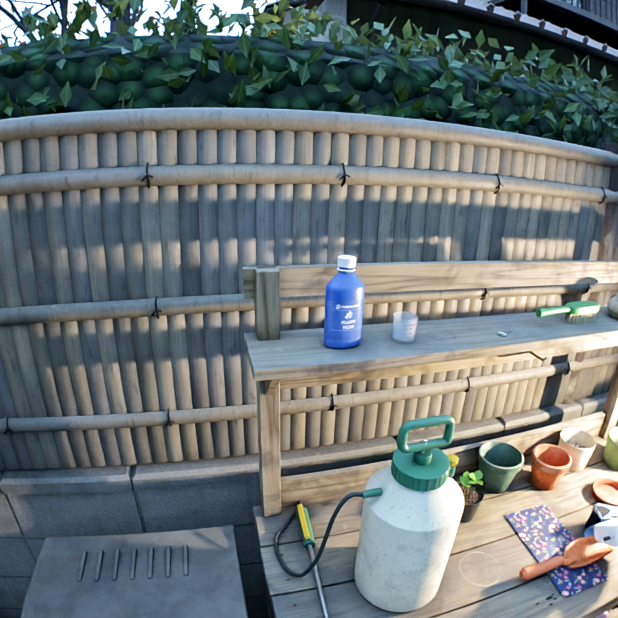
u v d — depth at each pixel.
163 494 1.153
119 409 1.064
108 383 1.036
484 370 1.328
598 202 1.234
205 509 1.205
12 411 0.992
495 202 1.144
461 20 3.253
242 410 1.139
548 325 0.955
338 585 0.809
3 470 1.054
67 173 0.843
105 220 0.911
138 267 0.963
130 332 1.012
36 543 1.108
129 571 0.818
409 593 0.716
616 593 0.715
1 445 1.010
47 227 0.883
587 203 1.221
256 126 0.914
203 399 1.114
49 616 0.670
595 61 3.677
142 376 1.052
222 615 0.741
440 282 0.919
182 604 0.753
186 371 1.080
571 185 1.174
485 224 1.152
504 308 1.271
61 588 0.740
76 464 1.092
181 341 1.048
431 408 1.323
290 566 0.854
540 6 4.070
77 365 0.998
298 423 1.211
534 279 0.985
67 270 0.924
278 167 0.957
